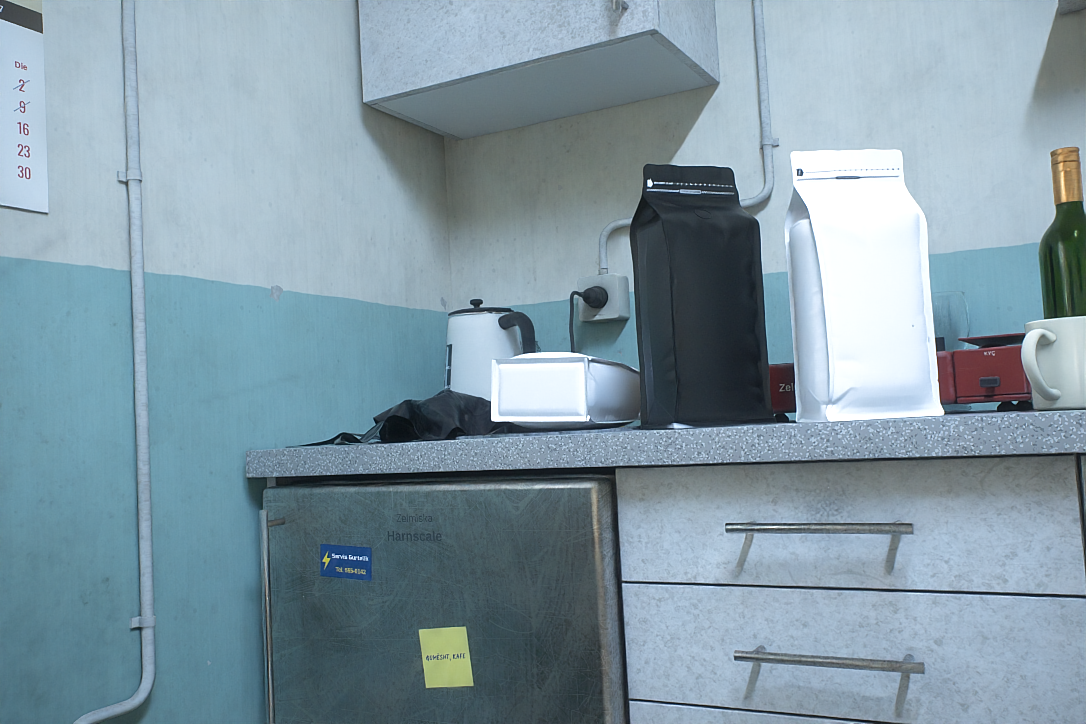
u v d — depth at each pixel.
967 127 1.584
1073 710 0.999
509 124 1.951
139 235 1.344
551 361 1.336
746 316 1.257
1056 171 1.208
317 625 1.410
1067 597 1.008
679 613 1.197
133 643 1.313
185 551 1.398
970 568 1.047
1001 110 1.561
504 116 1.899
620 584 1.260
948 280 1.590
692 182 1.295
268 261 1.585
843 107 1.676
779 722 1.137
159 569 1.358
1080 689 0.997
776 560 1.143
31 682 1.187
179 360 1.415
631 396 1.463
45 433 1.227
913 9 1.628
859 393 1.107
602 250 1.856
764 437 1.113
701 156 1.793
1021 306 1.540
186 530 1.402
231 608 1.464
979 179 1.573
